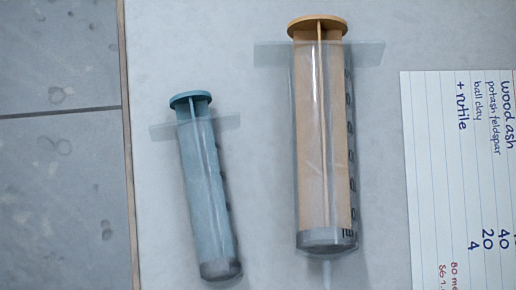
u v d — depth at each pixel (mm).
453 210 582
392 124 597
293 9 616
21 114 1548
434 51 610
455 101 600
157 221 579
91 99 1556
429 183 586
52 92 1559
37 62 1573
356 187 586
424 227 579
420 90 602
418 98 601
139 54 608
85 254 1490
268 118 597
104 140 1539
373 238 578
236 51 609
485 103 600
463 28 614
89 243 1494
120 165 1528
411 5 618
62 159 1530
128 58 607
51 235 1497
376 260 574
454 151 592
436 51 610
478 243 577
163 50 608
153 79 603
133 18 614
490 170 589
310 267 573
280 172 588
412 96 601
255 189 585
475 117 598
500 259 574
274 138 594
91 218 1505
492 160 590
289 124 596
